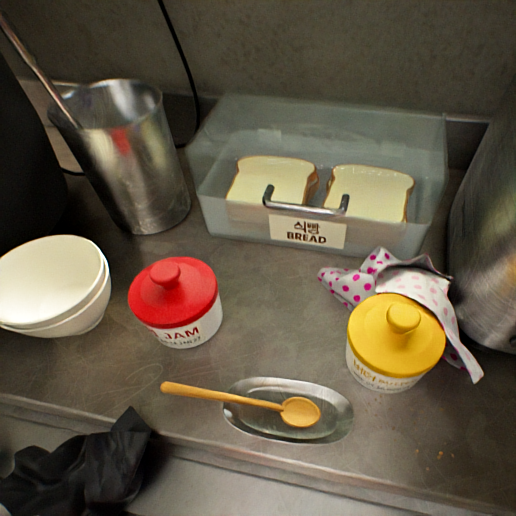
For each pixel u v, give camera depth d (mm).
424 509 329
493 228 294
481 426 316
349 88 499
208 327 352
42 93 579
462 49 434
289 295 403
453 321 342
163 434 320
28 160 379
